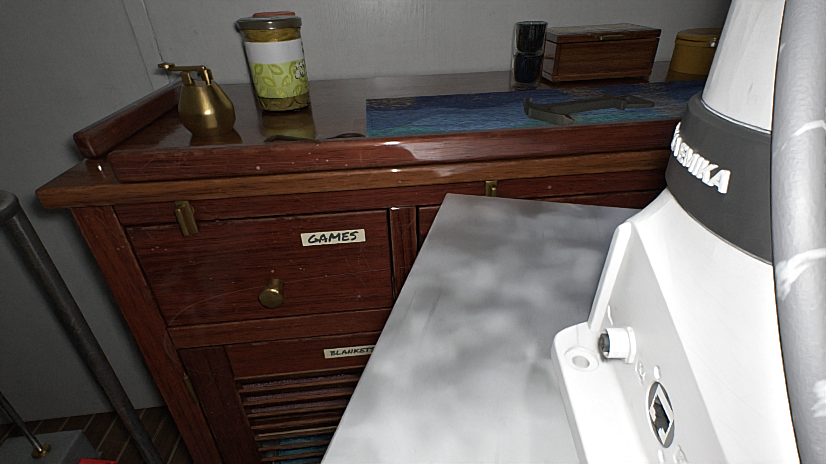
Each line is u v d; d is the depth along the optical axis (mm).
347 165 430
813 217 59
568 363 231
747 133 143
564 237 353
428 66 832
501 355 247
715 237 155
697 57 739
